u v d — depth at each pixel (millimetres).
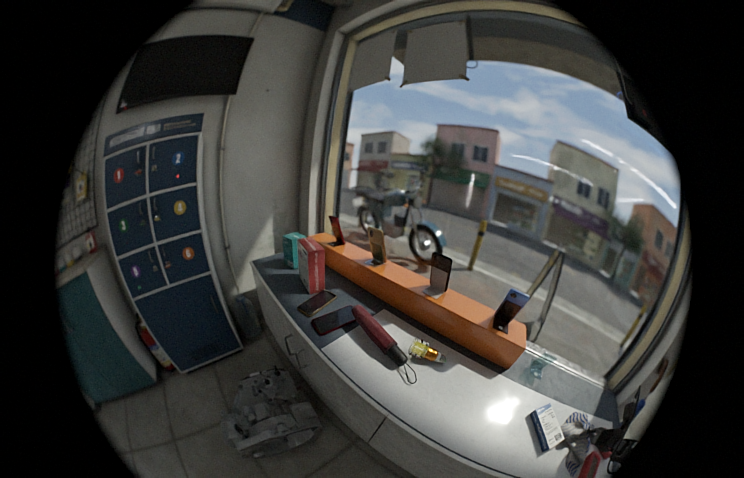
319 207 1124
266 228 1030
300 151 978
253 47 334
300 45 503
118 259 201
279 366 884
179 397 415
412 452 308
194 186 438
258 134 724
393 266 782
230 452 328
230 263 889
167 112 237
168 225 395
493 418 282
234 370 753
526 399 306
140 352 321
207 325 650
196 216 492
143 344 365
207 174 609
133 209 229
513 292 413
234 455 325
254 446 293
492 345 452
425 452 268
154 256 366
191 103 322
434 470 273
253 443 288
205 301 623
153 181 274
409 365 457
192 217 478
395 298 680
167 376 465
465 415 306
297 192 1100
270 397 511
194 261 539
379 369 438
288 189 1041
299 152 976
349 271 827
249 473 276
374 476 410
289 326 591
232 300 982
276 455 408
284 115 771
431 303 577
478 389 373
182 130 282
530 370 401
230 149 647
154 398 284
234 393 627
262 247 1055
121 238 203
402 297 655
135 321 371
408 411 328
